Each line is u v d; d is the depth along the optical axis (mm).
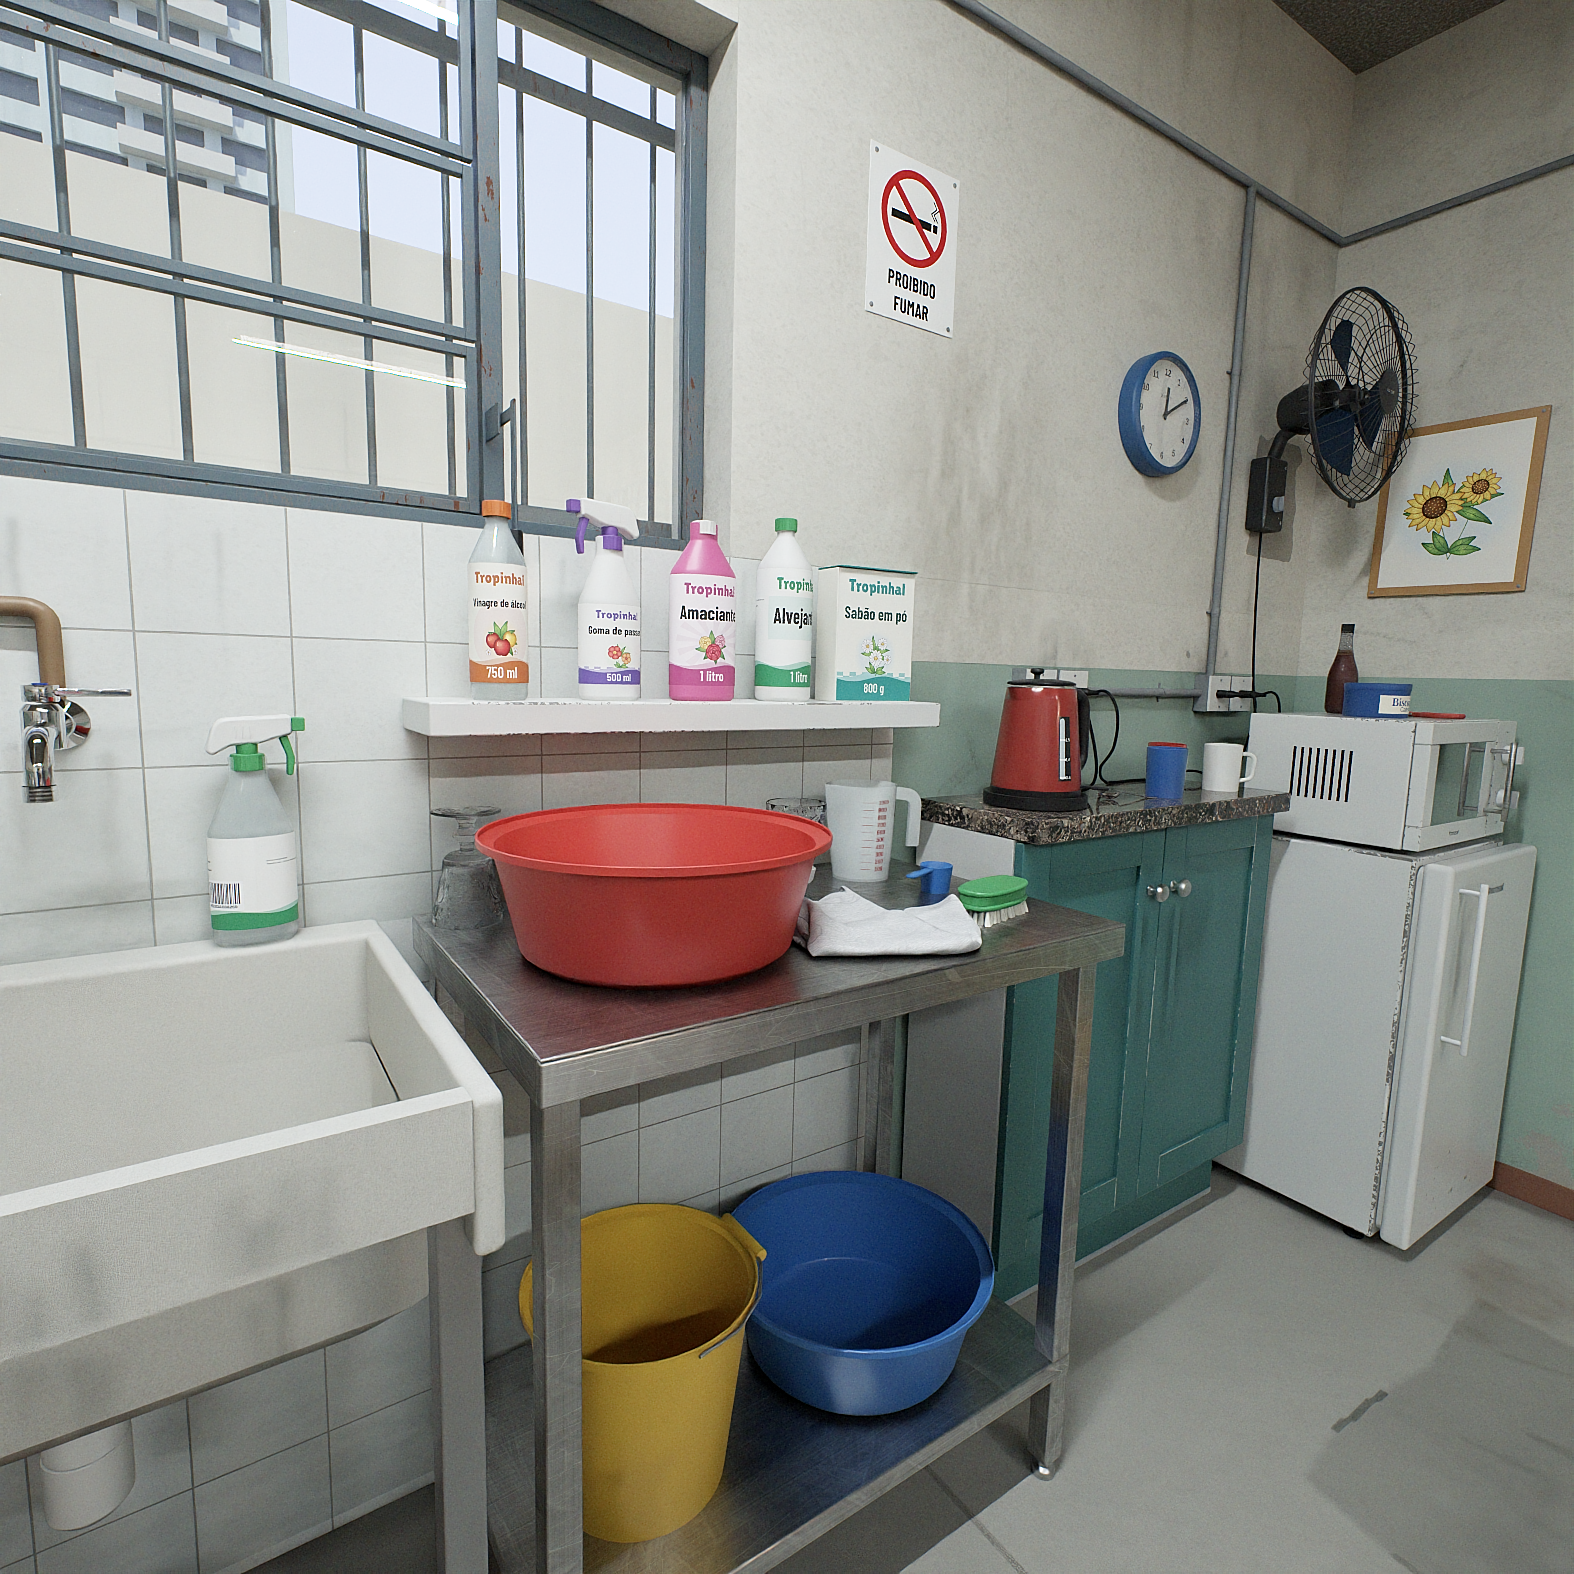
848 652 1372
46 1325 522
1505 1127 2050
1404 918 1735
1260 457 2156
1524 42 1922
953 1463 1312
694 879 835
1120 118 1730
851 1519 1221
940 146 1488
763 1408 1162
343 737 1079
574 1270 799
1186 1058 1794
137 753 965
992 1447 1341
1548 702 1946
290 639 1034
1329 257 2225
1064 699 1489
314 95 1061
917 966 978
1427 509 2105
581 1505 834
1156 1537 1206
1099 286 1753
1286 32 2007
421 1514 1212
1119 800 1646
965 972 1002
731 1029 827
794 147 1332
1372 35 2059
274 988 997
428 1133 637
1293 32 2022
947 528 1600
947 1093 1589
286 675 1036
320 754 1066
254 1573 1128
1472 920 1752
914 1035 1655
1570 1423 1412
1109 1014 1621
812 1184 1451
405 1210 634
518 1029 781
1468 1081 1853
